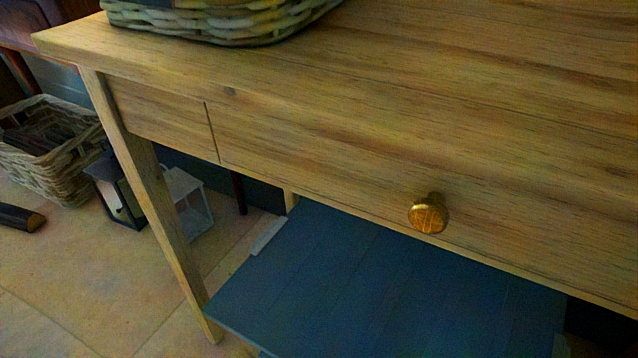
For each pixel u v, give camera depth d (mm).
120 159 560
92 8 628
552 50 379
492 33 413
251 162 420
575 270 297
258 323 687
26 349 932
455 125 276
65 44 417
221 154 439
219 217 1264
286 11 381
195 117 424
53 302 1025
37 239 1199
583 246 281
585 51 378
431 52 375
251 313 702
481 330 669
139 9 421
